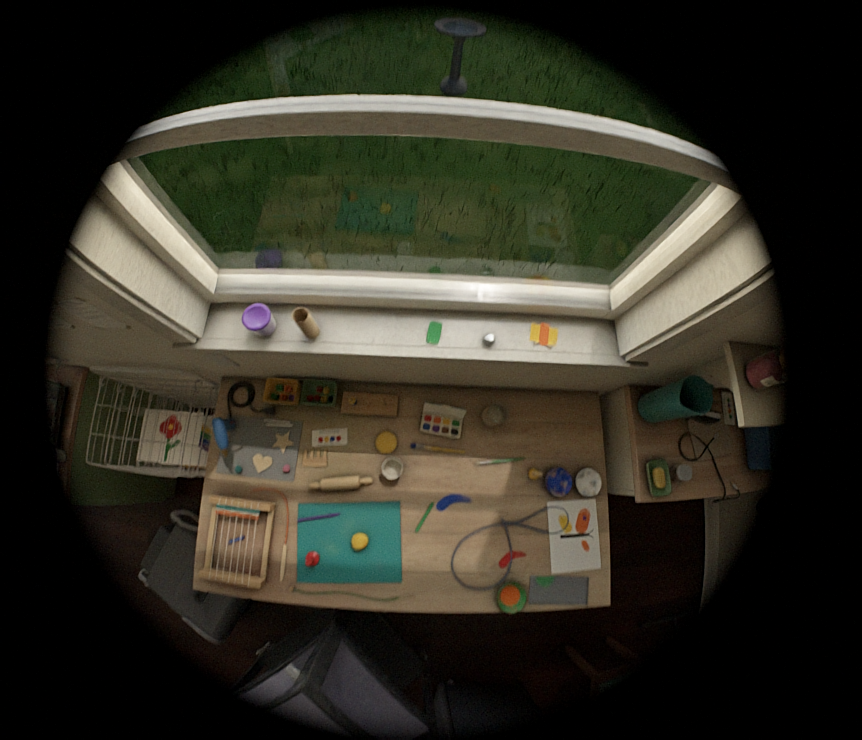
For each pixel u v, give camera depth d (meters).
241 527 1.081
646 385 1.135
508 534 1.097
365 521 1.097
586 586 1.045
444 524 1.103
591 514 1.118
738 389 0.678
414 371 1.086
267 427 1.180
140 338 0.858
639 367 0.861
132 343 0.901
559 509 1.122
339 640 0.998
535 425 1.207
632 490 1.072
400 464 1.155
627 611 1.645
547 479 1.147
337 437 1.177
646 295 0.755
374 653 1.420
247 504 1.058
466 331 0.872
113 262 0.537
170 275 0.708
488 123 0.383
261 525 1.085
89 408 1.200
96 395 1.241
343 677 1.006
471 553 1.077
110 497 1.297
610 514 1.806
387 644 1.435
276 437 1.170
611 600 1.666
